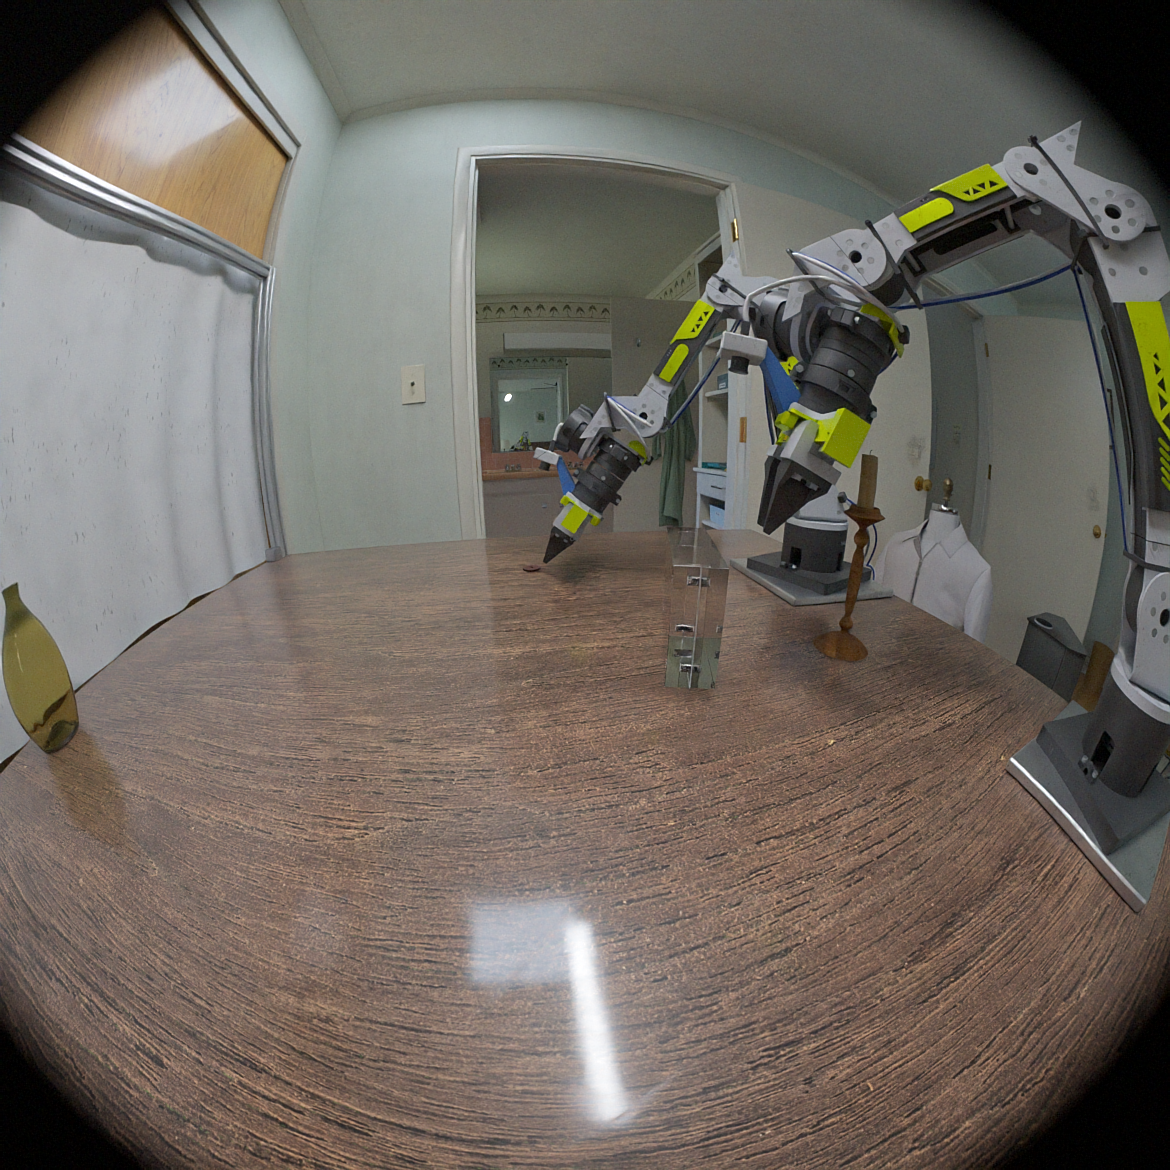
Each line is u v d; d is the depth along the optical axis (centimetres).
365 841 18.2
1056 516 111.8
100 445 28.5
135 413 35.8
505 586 57.0
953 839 14.1
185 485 51.6
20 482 13.6
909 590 115.8
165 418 43.1
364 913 14.1
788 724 26.8
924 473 131.3
